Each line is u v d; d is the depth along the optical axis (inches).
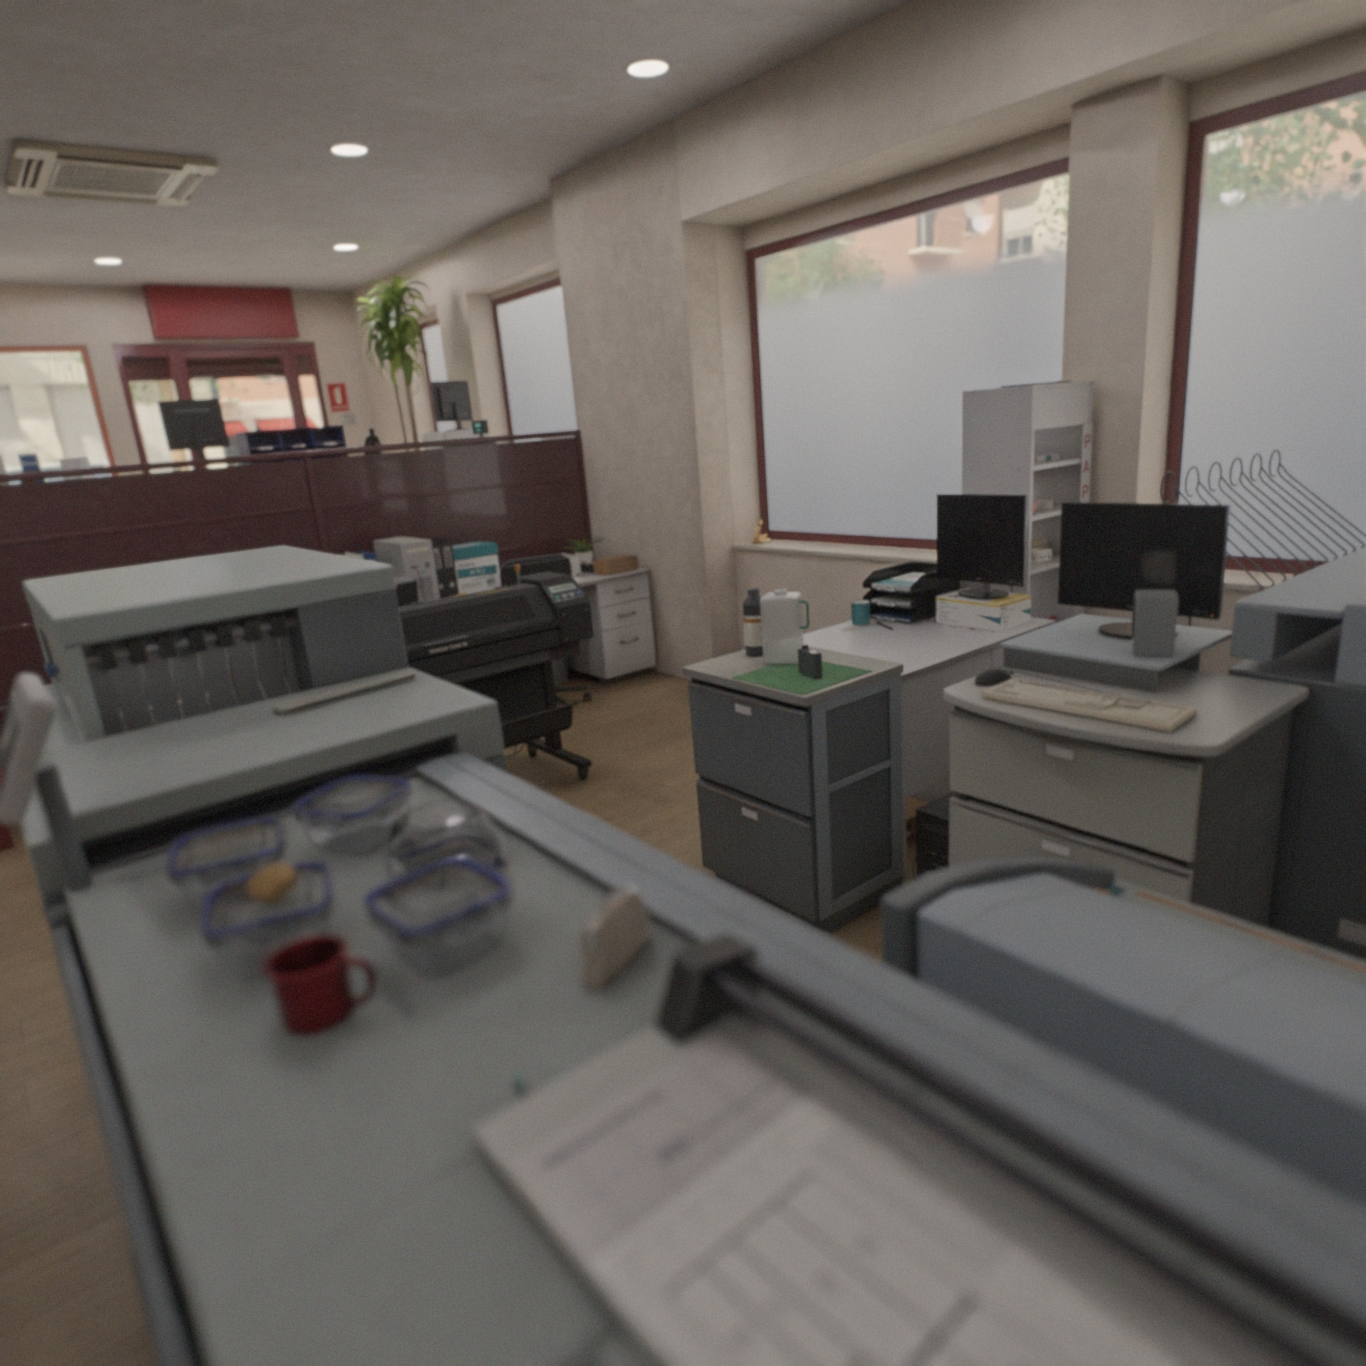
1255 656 91.90
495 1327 25.94
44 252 272.91
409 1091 35.71
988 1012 47.77
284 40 146.32
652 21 150.12
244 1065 38.02
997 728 91.85
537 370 302.74
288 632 84.93
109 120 173.93
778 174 179.75
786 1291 25.36
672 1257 26.67
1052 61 135.09
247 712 76.22
